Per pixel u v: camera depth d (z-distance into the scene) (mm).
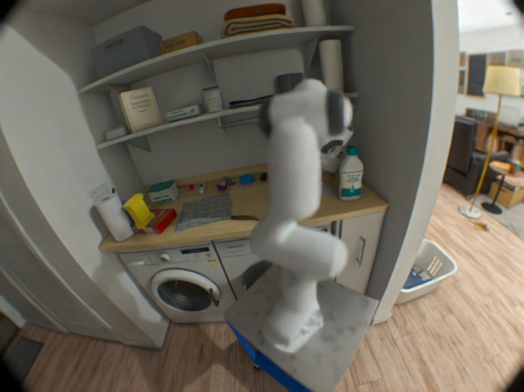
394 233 809
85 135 871
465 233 1536
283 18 754
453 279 1186
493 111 2646
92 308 922
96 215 904
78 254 737
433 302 1095
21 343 964
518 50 1674
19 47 418
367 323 538
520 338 589
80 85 818
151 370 994
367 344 1001
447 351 780
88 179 878
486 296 950
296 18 953
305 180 359
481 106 2909
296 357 493
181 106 1165
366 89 828
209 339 1205
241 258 989
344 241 911
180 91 1121
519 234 1240
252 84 1132
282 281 510
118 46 742
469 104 3212
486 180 1805
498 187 1566
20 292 889
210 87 968
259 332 584
